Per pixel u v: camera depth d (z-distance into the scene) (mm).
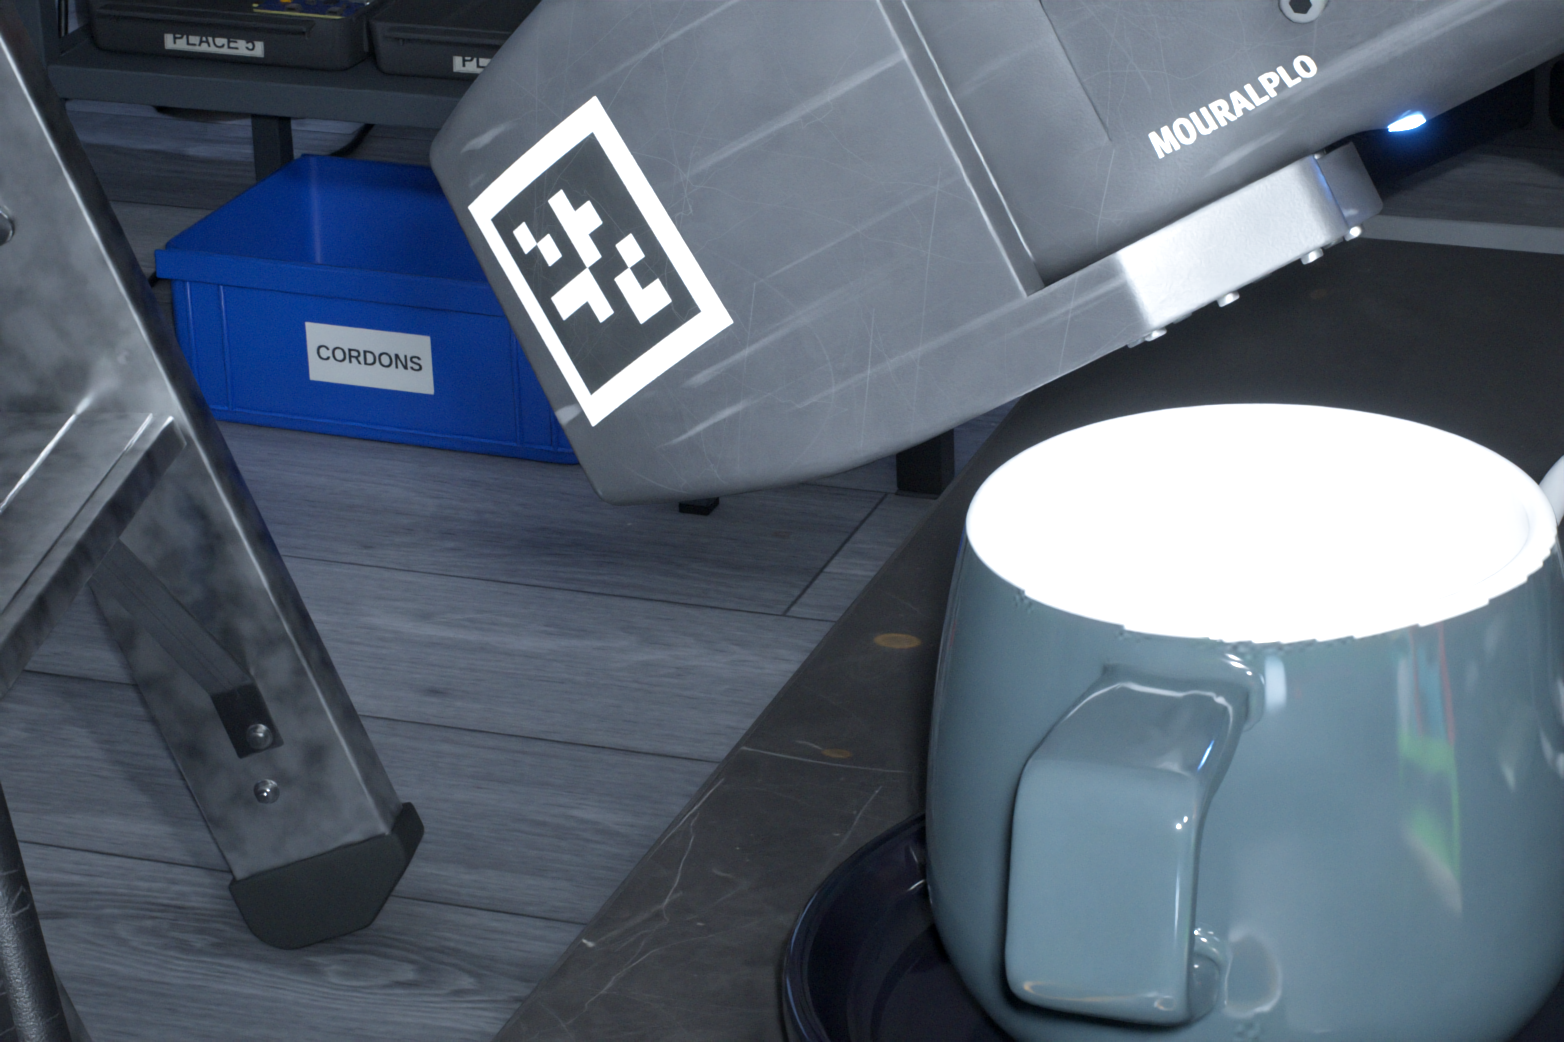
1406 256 922
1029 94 573
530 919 2216
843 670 742
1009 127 576
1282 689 540
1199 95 563
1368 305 895
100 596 2134
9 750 2420
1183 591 623
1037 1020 569
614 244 609
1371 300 898
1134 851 514
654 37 595
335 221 3002
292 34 2691
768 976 645
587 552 2645
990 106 577
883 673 740
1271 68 560
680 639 2524
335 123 3450
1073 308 574
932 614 762
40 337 2083
